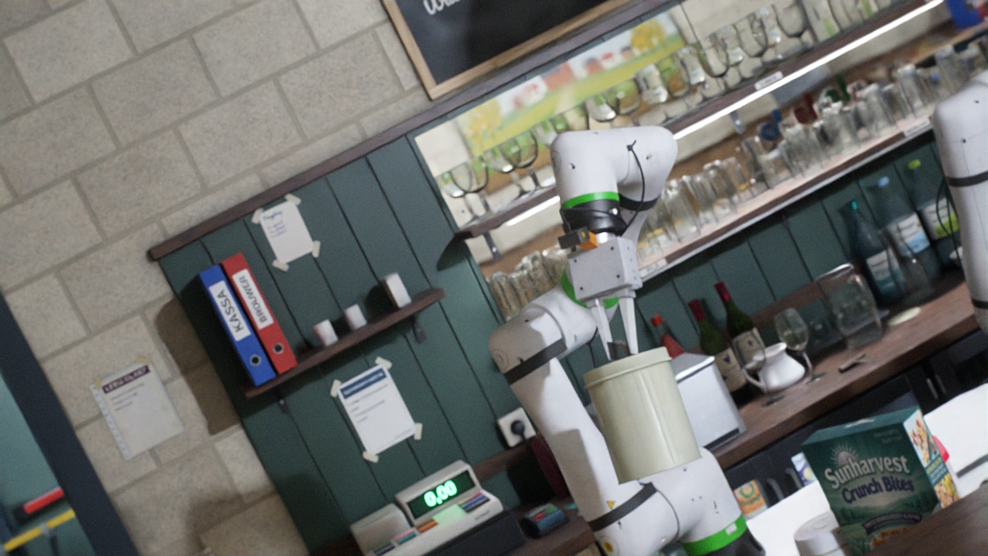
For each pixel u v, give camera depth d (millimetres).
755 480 4225
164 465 4565
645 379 2874
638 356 2877
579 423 3231
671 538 3272
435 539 4227
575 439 3223
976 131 3336
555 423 3227
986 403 3607
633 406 2869
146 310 4552
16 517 10775
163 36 4554
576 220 2954
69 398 4515
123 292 4539
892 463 2600
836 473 2680
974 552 2268
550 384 3225
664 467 2855
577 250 3243
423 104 4690
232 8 4589
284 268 4599
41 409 4494
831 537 2736
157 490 4560
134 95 4541
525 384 3229
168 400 4561
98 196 4525
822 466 2692
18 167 4485
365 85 4659
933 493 2572
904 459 2583
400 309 4429
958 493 2606
